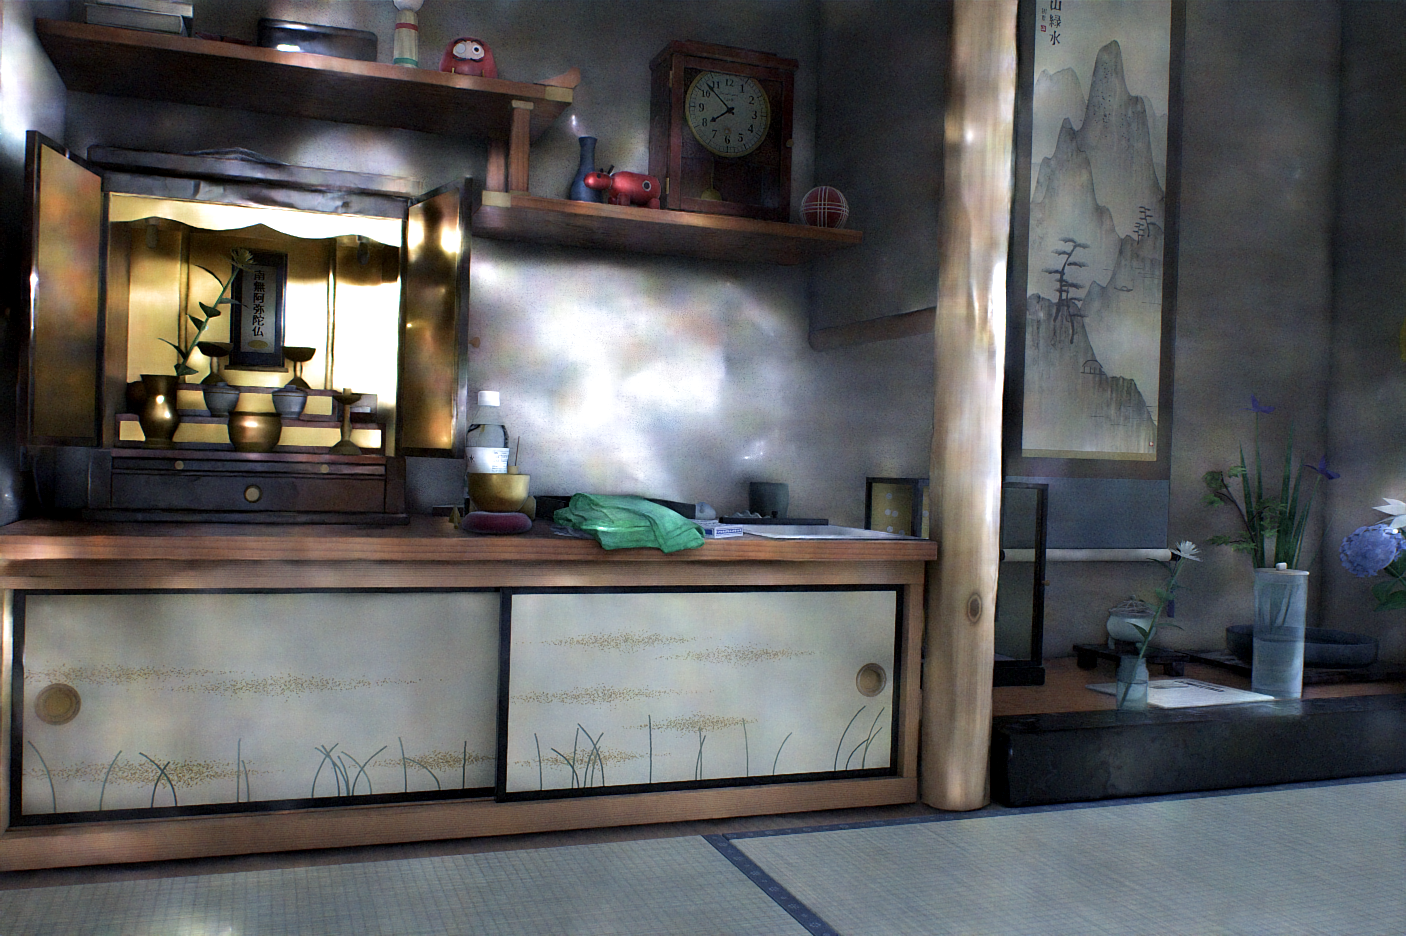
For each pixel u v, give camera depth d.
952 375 1.889
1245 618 2.858
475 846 1.679
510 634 1.710
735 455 2.395
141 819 1.575
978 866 1.625
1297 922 1.453
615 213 1.986
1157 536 2.733
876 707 1.916
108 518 1.698
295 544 1.553
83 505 1.928
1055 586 2.667
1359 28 2.866
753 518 2.105
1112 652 2.477
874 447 2.502
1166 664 2.484
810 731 1.877
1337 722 2.142
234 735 1.617
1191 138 2.766
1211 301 2.798
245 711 1.621
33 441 1.491
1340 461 2.891
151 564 1.528
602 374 2.297
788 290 2.426
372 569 1.623
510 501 1.715
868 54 2.226
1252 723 2.073
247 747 1.623
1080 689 2.296
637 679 1.777
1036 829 1.799
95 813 1.559
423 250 1.769
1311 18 2.883
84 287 1.630
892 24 2.143
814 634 1.875
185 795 1.597
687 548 1.738
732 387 2.389
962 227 1.880
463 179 1.654
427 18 2.167
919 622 1.917
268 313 2.060
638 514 1.723
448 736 1.716
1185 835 1.790
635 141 2.307
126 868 1.542
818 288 2.402
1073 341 2.641
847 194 2.293
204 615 1.600
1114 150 2.667
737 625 1.829
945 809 1.933
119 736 1.568
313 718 1.651
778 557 1.788
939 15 1.992
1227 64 2.797
